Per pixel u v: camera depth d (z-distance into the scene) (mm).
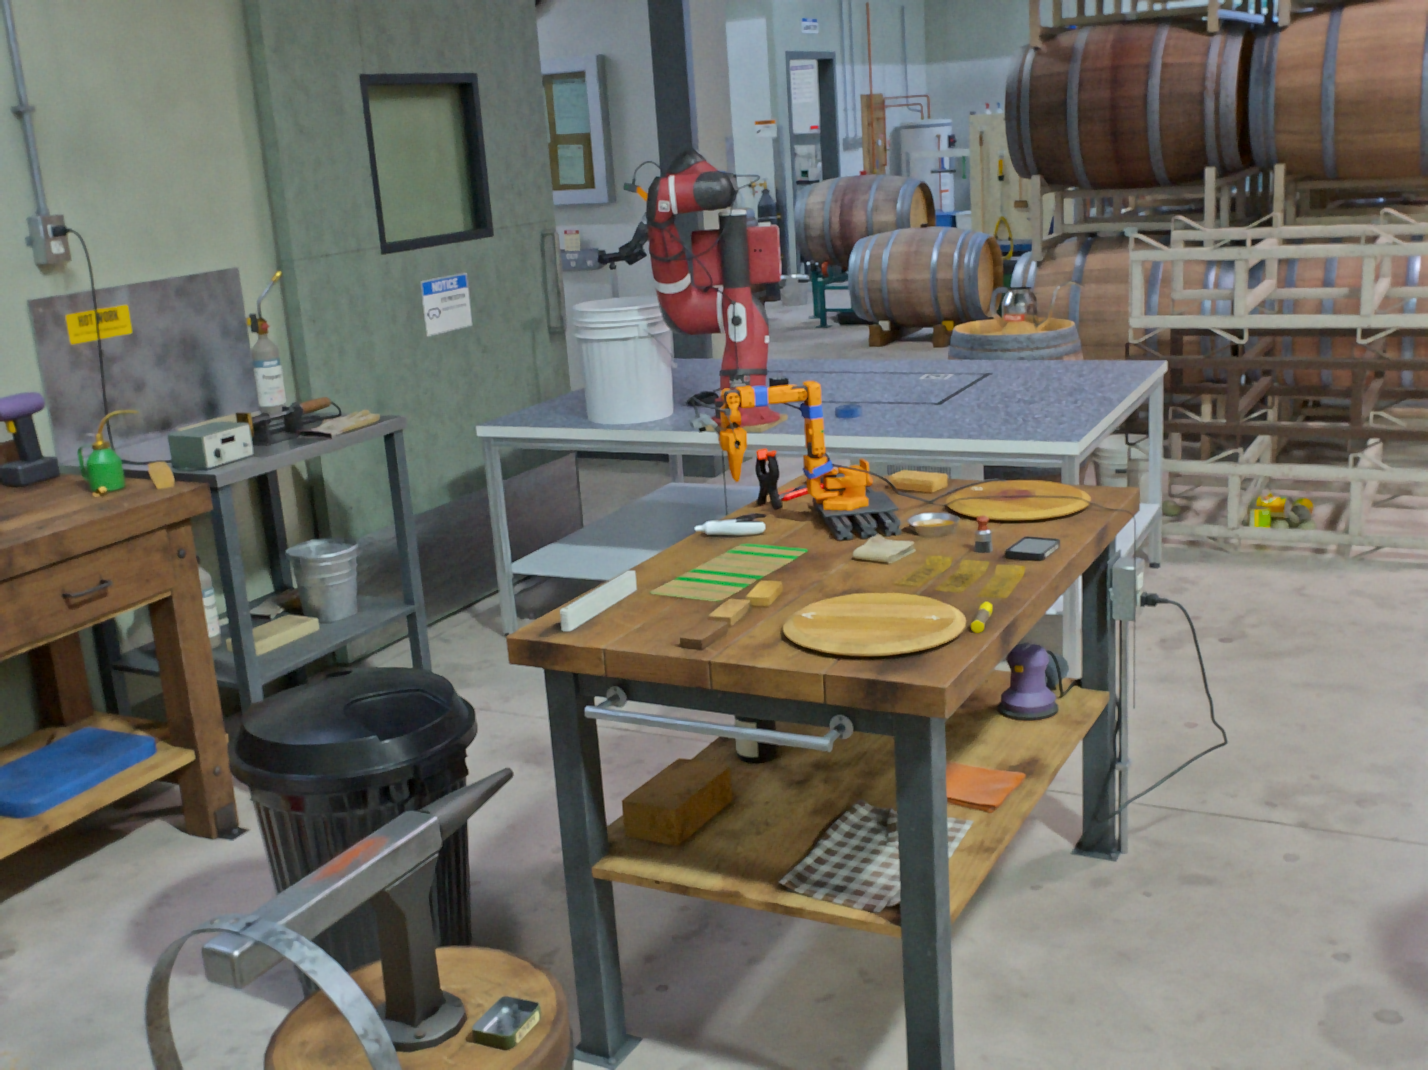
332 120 4620
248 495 4528
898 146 15950
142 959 3176
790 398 2964
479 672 4740
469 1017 1829
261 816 2808
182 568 3561
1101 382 4832
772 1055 2699
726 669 2329
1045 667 3105
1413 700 4029
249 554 4547
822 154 14639
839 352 10566
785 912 2449
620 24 7016
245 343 4462
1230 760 3749
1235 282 5167
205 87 4283
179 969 3126
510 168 5429
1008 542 2847
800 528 3045
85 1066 2813
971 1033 2722
